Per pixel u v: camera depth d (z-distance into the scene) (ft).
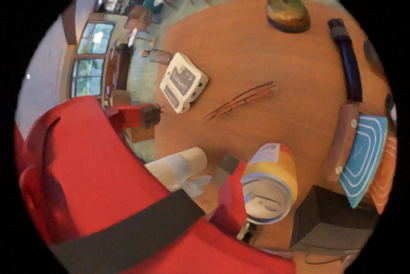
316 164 0.423
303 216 0.366
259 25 0.423
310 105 0.405
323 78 0.316
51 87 2.595
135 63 8.303
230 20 0.512
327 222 0.187
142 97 7.850
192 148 0.906
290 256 0.471
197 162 0.811
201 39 0.693
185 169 0.715
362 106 0.172
